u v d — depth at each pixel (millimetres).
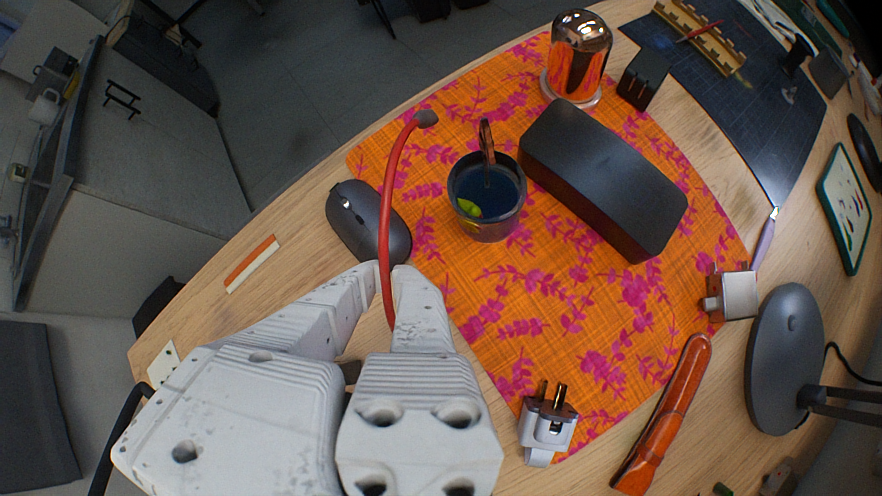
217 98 1537
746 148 205
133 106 761
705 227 224
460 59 1141
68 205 474
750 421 182
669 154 241
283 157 1311
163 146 849
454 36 1163
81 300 714
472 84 307
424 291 92
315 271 332
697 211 228
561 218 269
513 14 1100
